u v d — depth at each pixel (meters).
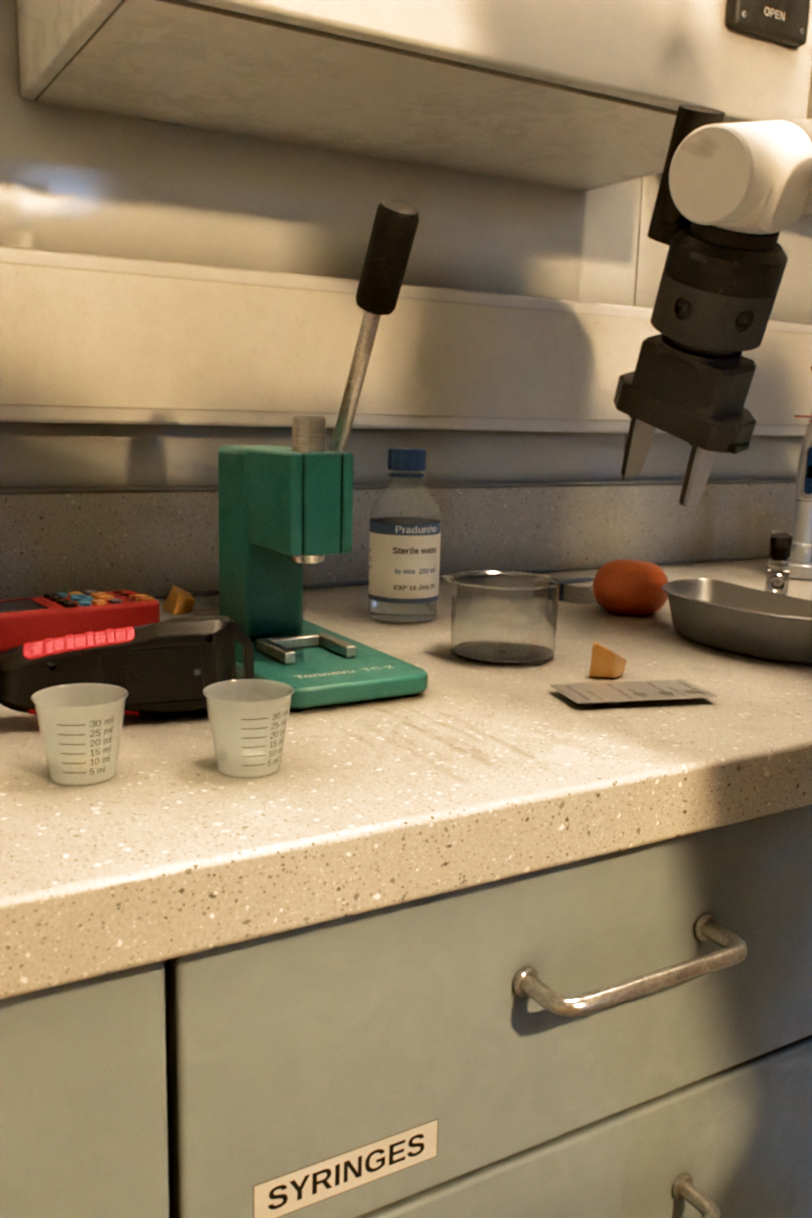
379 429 1.092
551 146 0.976
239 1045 0.465
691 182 0.746
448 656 0.782
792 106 0.905
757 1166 0.677
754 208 0.748
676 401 0.852
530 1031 0.553
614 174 1.081
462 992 0.525
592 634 0.875
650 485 1.278
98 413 0.913
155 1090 0.448
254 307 0.964
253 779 0.510
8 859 0.413
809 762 0.596
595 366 1.172
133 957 0.409
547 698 0.671
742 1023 0.643
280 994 0.471
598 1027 0.579
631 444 0.910
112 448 0.959
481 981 0.530
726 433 0.835
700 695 0.667
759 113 0.887
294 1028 0.478
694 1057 0.625
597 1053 0.582
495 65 0.762
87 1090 0.432
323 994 0.483
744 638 0.796
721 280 0.778
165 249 0.951
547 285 1.164
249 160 0.974
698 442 0.846
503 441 1.172
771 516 1.394
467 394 1.095
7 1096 0.415
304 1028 0.481
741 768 0.568
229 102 0.863
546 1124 0.572
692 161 0.740
